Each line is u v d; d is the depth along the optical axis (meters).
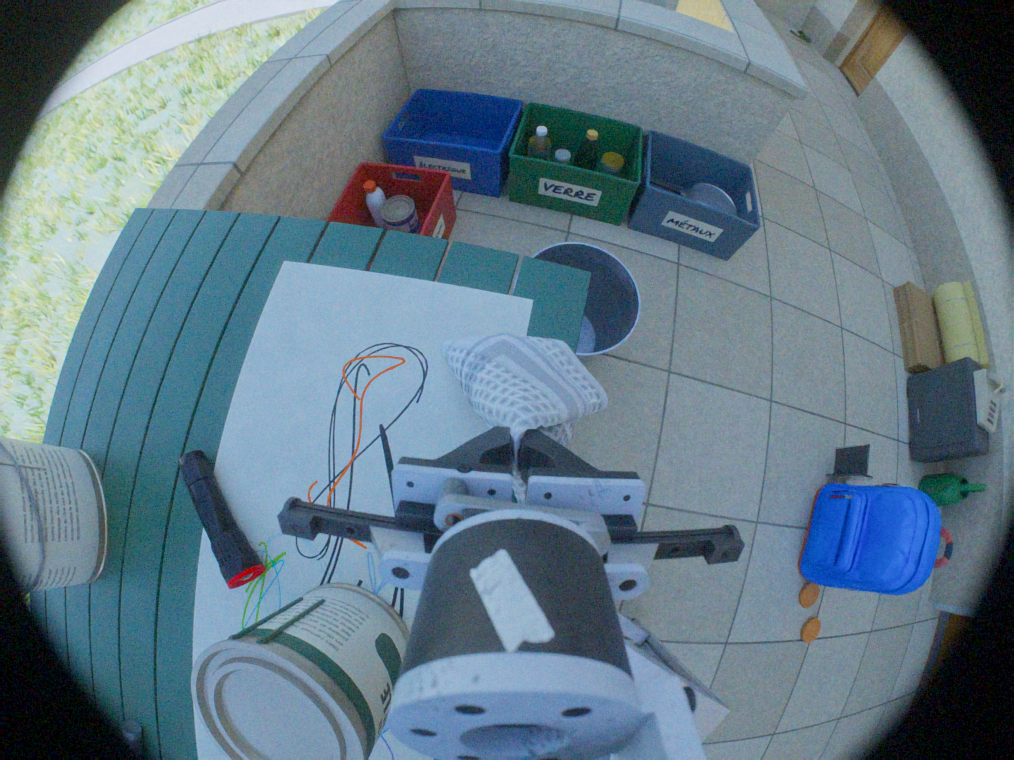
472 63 0.968
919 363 0.975
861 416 1.004
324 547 0.253
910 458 0.953
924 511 0.512
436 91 1.089
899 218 1.316
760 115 0.828
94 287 0.321
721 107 0.866
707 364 1.051
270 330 0.301
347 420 0.281
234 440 0.274
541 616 0.063
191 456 0.245
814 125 1.477
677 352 1.060
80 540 0.198
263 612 0.234
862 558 0.627
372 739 0.128
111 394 0.281
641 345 1.065
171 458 0.267
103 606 0.214
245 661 0.123
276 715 0.118
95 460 0.260
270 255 0.324
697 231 1.072
